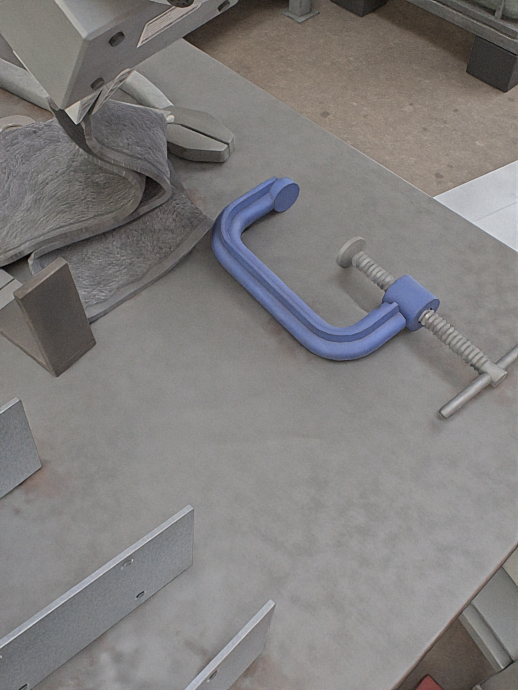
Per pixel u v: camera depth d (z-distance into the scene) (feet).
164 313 1.309
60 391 1.209
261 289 1.296
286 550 1.045
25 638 0.785
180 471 1.120
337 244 1.414
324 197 1.495
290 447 1.145
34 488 1.103
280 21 6.842
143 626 0.981
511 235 1.981
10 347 1.264
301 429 1.165
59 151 1.460
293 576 1.022
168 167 1.388
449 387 1.213
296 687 0.935
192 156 1.538
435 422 1.173
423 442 1.150
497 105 6.050
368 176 1.534
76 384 1.217
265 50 6.547
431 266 1.379
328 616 0.989
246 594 1.007
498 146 5.727
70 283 1.114
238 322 1.297
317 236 1.427
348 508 1.083
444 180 5.484
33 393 1.206
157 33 0.869
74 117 1.208
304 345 1.243
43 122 1.496
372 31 6.736
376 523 1.069
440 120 5.928
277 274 1.366
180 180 1.527
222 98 1.701
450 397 1.201
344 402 1.195
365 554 1.041
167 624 0.983
